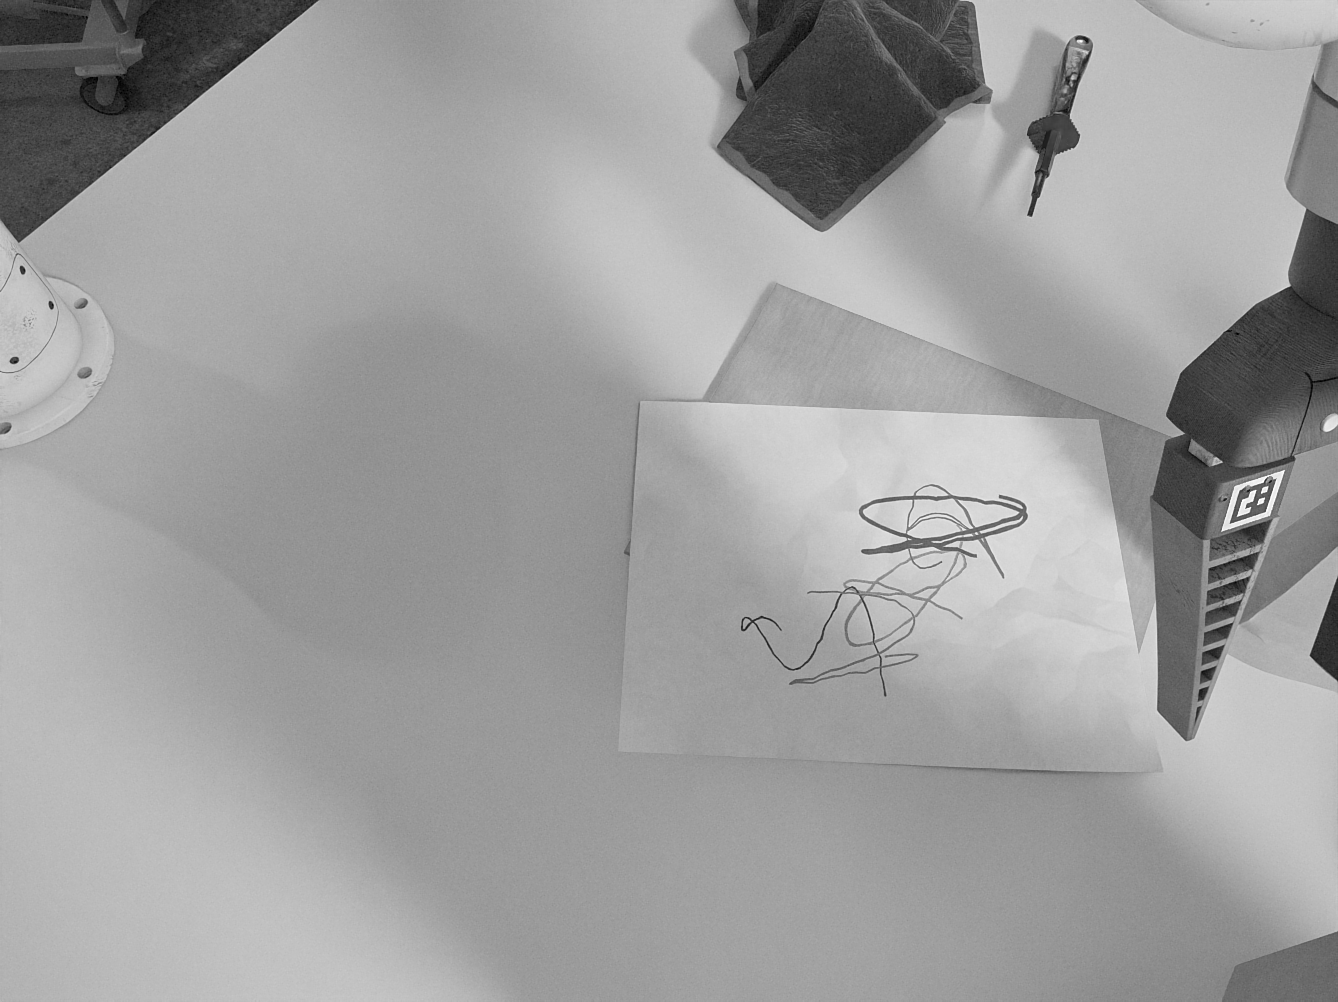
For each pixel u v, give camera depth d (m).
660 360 0.669
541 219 0.721
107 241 0.709
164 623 0.585
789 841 0.534
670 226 0.719
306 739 0.556
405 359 0.667
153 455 0.634
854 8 0.716
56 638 0.581
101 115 2.004
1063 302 0.692
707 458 0.631
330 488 0.625
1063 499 0.620
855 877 0.526
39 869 0.525
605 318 0.683
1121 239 0.717
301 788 0.544
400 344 0.673
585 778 0.548
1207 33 0.204
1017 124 0.766
